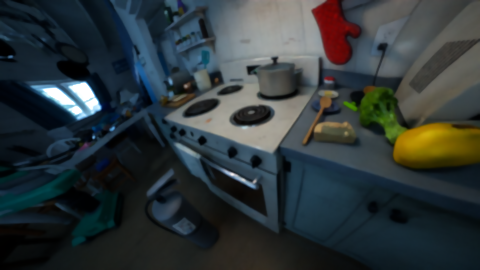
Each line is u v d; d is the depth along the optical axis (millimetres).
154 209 656
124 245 1026
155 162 2038
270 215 748
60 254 1068
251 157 478
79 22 2635
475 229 228
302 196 569
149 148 2430
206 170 803
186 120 707
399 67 438
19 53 2568
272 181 507
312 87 722
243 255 898
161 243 1040
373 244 443
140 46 1752
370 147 315
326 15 435
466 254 266
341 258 696
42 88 2813
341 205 447
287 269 753
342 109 488
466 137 172
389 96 284
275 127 490
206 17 878
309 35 612
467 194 184
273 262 816
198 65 1287
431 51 331
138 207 1400
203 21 859
